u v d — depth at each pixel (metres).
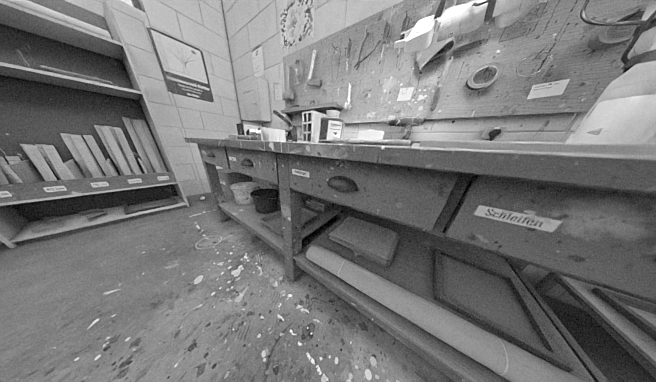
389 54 0.847
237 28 1.572
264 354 0.516
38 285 0.704
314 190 0.465
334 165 0.389
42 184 0.931
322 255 0.632
